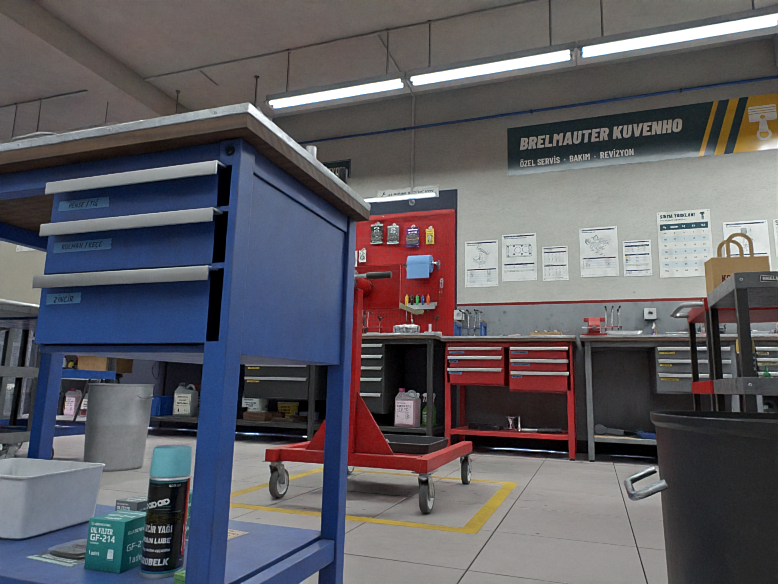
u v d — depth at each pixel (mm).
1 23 4125
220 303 837
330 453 1185
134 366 6053
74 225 930
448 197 5167
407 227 5216
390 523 1985
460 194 5132
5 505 1092
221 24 4459
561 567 1543
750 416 665
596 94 4868
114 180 917
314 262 1116
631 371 4402
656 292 4438
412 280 5147
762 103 4412
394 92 4459
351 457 2254
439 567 1514
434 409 4733
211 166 854
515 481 2969
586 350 4007
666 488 496
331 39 4614
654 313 4375
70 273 917
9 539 1087
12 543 1061
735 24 3560
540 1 4077
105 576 893
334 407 1200
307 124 5833
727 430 436
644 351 4350
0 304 2752
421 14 4279
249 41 4670
